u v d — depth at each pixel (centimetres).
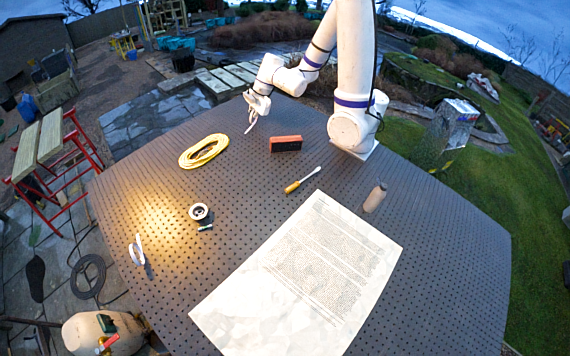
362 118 68.1
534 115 405.0
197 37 651.0
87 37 831.2
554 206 164.5
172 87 292.0
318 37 73.1
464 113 136.6
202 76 304.8
